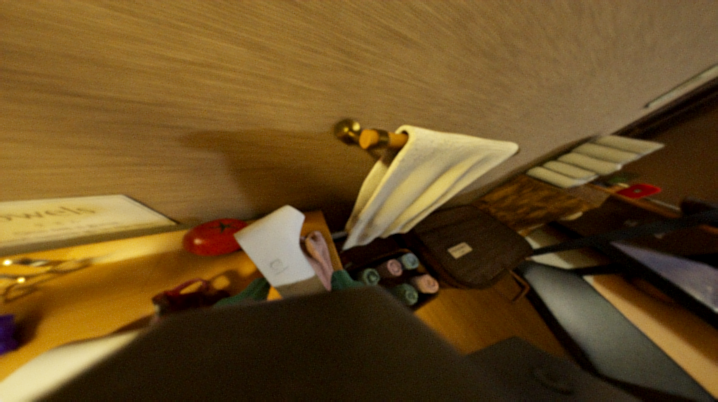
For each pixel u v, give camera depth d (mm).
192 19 80
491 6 120
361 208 253
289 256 92
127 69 86
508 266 468
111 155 117
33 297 128
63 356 93
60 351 94
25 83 79
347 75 126
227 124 126
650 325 962
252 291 76
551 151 547
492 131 284
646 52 241
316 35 100
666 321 1011
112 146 112
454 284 423
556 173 588
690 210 1011
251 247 83
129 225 177
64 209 137
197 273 166
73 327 120
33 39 70
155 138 117
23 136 94
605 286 1167
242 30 88
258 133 140
